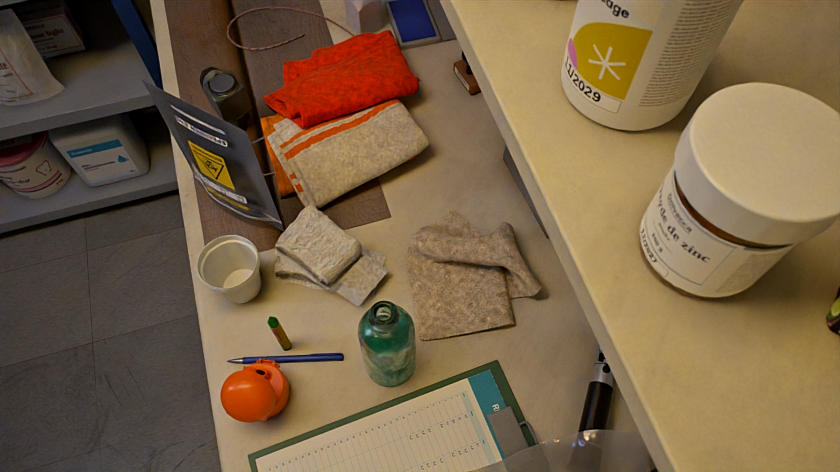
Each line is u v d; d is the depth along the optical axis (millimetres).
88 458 1607
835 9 345
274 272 851
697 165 211
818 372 250
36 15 1544
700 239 231
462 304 819
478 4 349
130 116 2004
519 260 798
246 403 679
